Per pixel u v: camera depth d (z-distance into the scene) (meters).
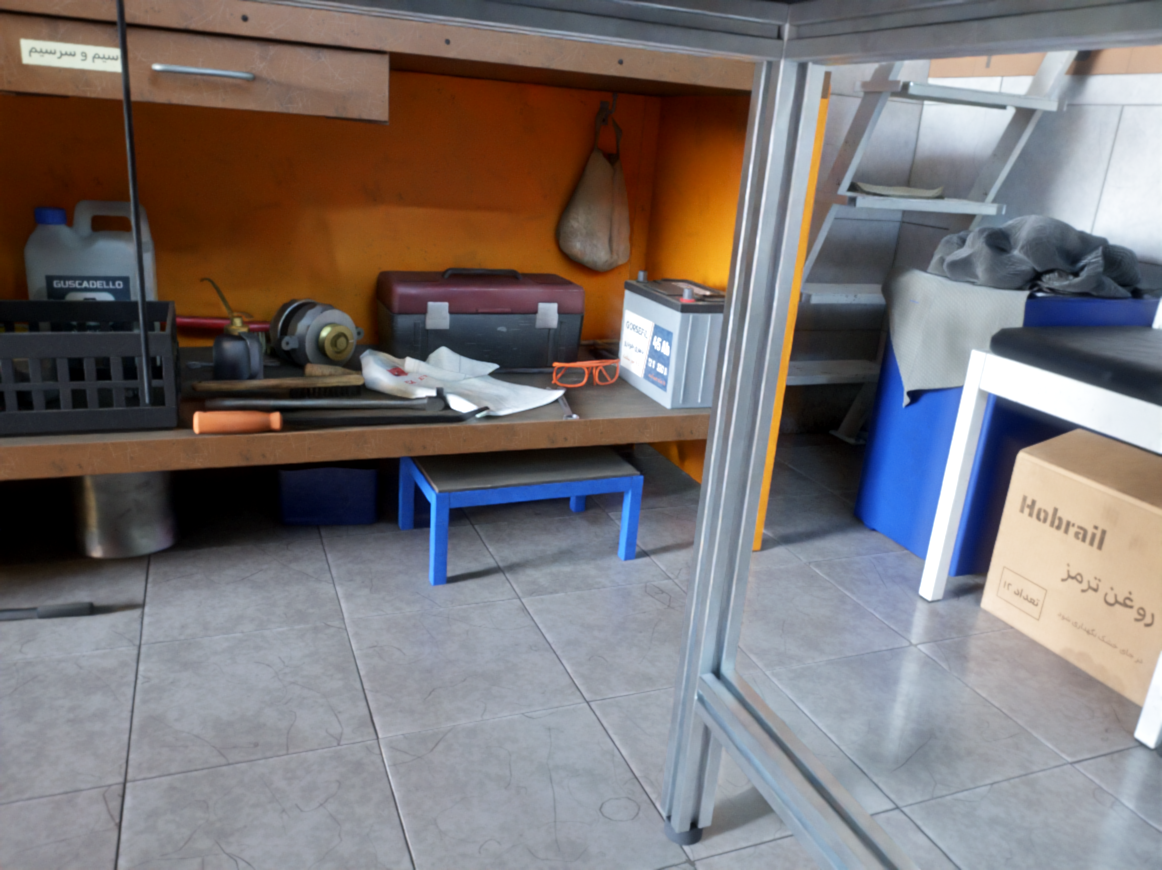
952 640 1.465
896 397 1.769
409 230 1.893
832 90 2.173
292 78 1.187
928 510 1.704
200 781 1.029
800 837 0.761
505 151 1.915
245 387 1.478
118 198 1.677
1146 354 1.290
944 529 1.539
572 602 1.488
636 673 1.305
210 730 1.114
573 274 2.062
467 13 0.639
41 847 0.922
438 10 0.631
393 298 1.701
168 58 1.129
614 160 2.001
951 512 1.527
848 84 2.184
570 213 1.973
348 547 1.614
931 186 2.270
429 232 1.910
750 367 0.821
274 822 0.978
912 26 0.600
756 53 0.726
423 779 1.060
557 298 1.819
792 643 1.418
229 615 1.369
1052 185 1.947
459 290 1.740
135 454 1.257
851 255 2.347
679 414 1.576
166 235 1.727
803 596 1.571
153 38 1.116
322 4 0.607
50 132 1.605
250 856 0.931
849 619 1.506
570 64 1.302
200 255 1.760
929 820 1.061
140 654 1.255
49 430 1.267
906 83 1.674
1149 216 1.750
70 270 1.496
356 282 1.887
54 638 1.275
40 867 0.898
